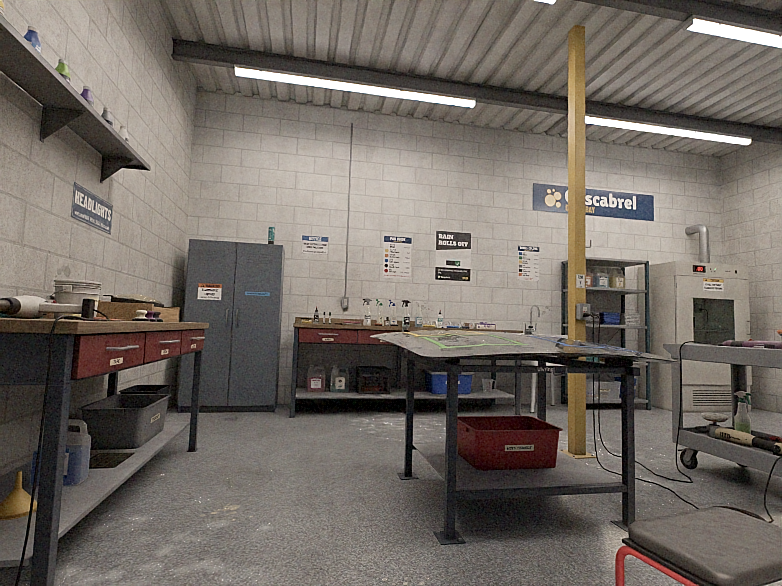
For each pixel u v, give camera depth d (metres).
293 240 4.892
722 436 2.761
